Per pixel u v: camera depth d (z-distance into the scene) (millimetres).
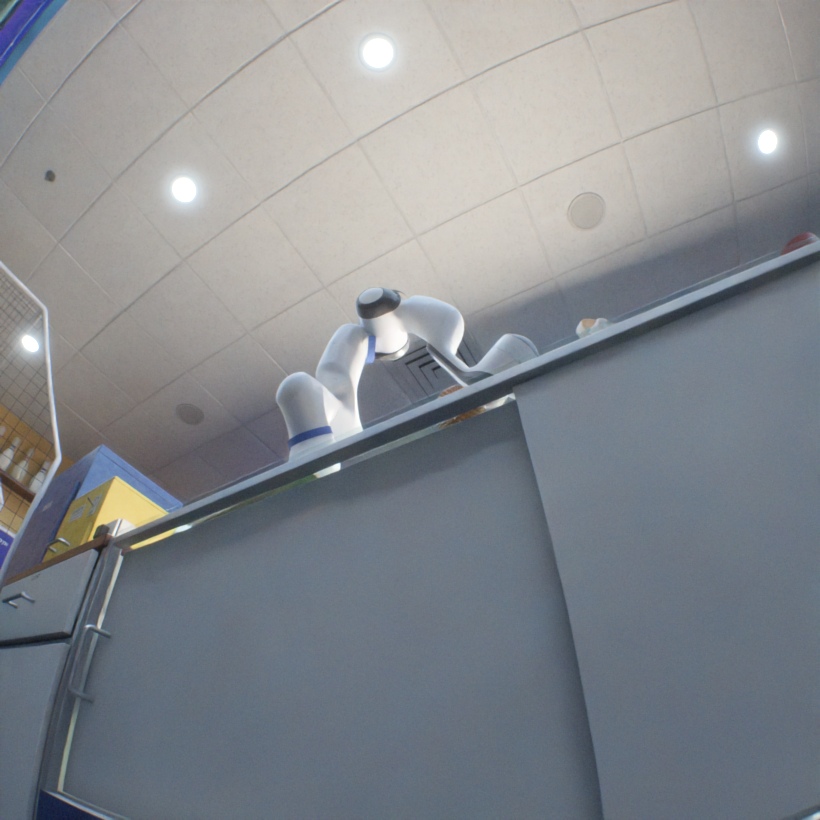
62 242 2282
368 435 611
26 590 908
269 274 2557
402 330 1223
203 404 3267
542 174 2166
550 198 2253
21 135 1779
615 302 2708
